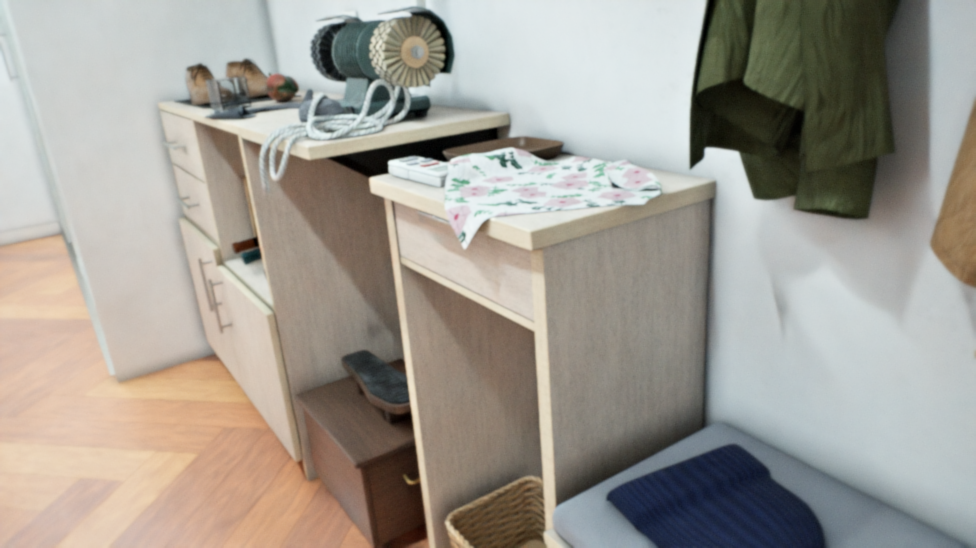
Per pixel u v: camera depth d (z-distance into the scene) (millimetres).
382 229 1698
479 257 967
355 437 1452
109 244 2241
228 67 2144
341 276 1669
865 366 849
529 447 1479
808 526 806
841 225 829
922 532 809
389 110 1304
